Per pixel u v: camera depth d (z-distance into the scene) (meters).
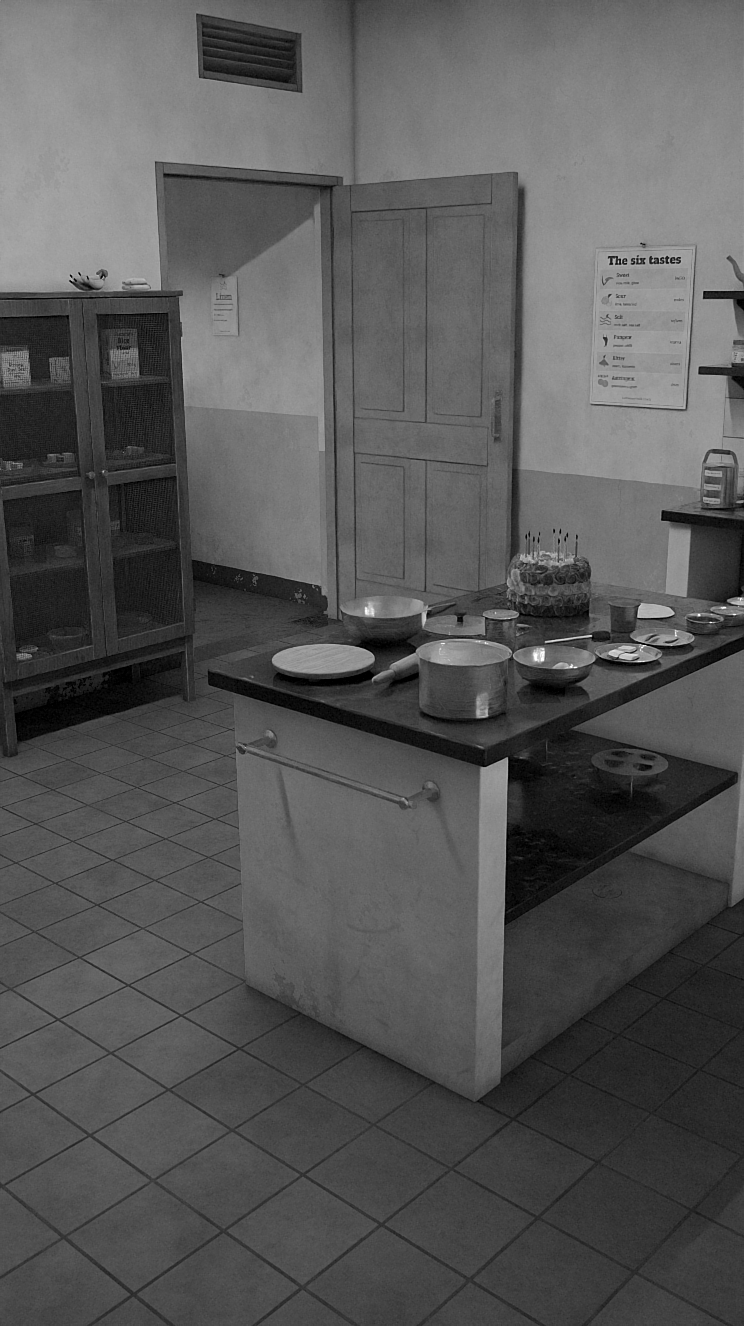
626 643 2.926
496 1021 2.587
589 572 3.258
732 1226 2.232
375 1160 2.415
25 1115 2.556
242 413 6.733
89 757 4.533
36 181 4.661
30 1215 2.276
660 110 4.794
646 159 4.875
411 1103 2.584
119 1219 2.265
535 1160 2.410
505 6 5.146
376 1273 2.134
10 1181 2.364
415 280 5.571
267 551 6.832
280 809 2.804
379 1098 2.601
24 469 4.356
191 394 6.980
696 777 3.252
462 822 2.439
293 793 2.762
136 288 4.634
